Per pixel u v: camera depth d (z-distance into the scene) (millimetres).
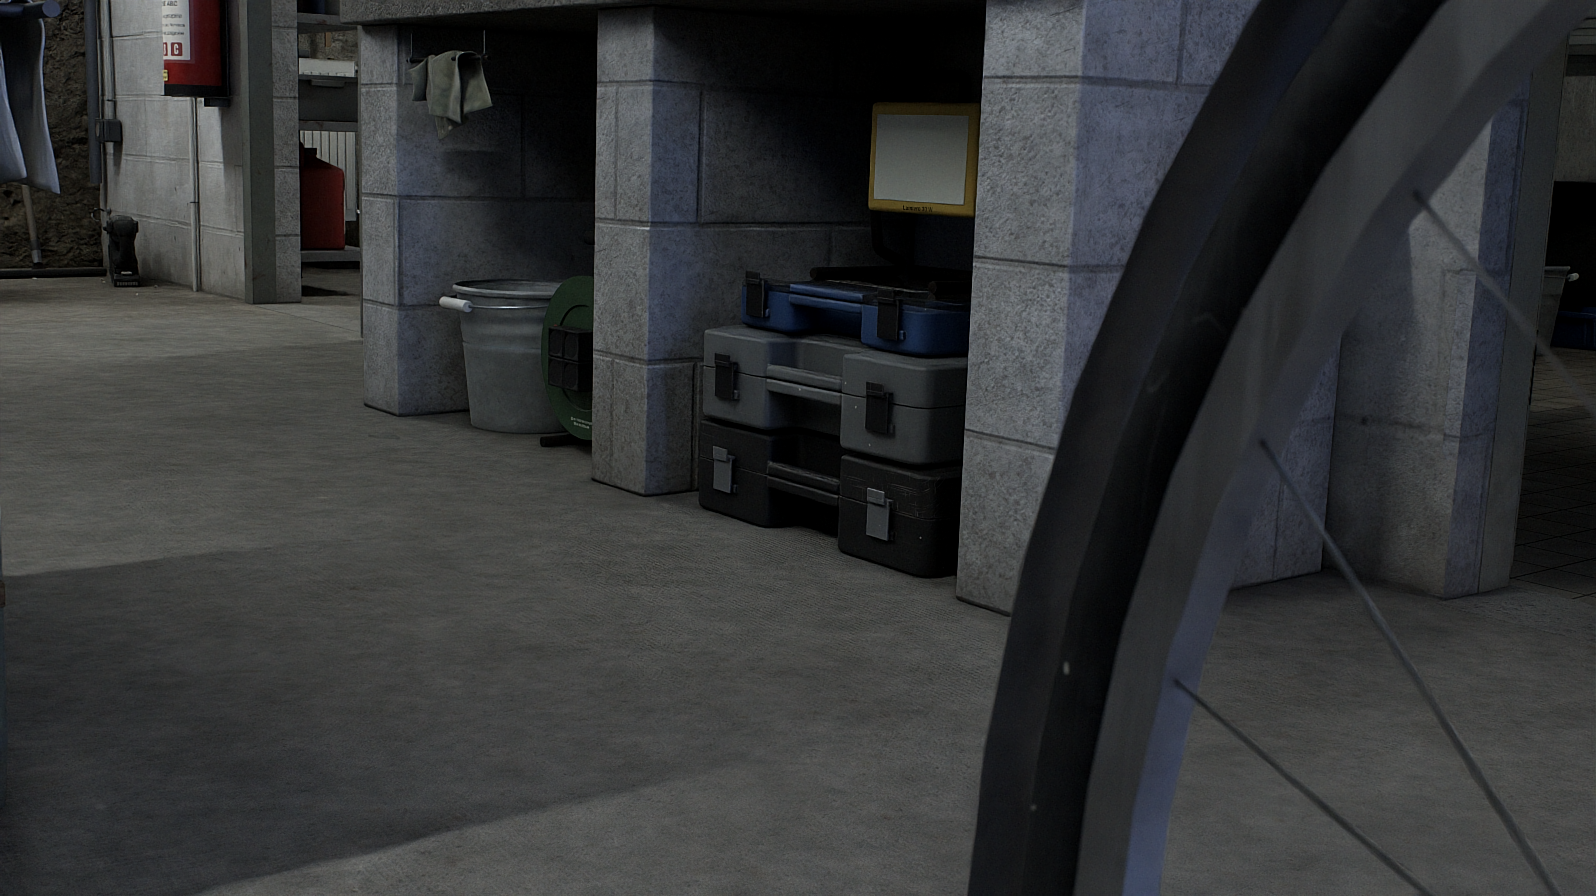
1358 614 2038
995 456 1968
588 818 1349
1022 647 540
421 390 3218
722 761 1483
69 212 6120
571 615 1917
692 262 2546
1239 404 459
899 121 2360
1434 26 395
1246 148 481
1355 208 421
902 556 2154
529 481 2648
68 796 1357
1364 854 1332
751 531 2361
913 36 2740
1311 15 453
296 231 5134
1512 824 348
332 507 2419
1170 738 491
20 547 2134
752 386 2360
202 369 3725
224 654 1733
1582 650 1919
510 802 1376
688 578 2097
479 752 1484
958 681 1729
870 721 1599
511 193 3270
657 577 2096
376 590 1993
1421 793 1465
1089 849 507
